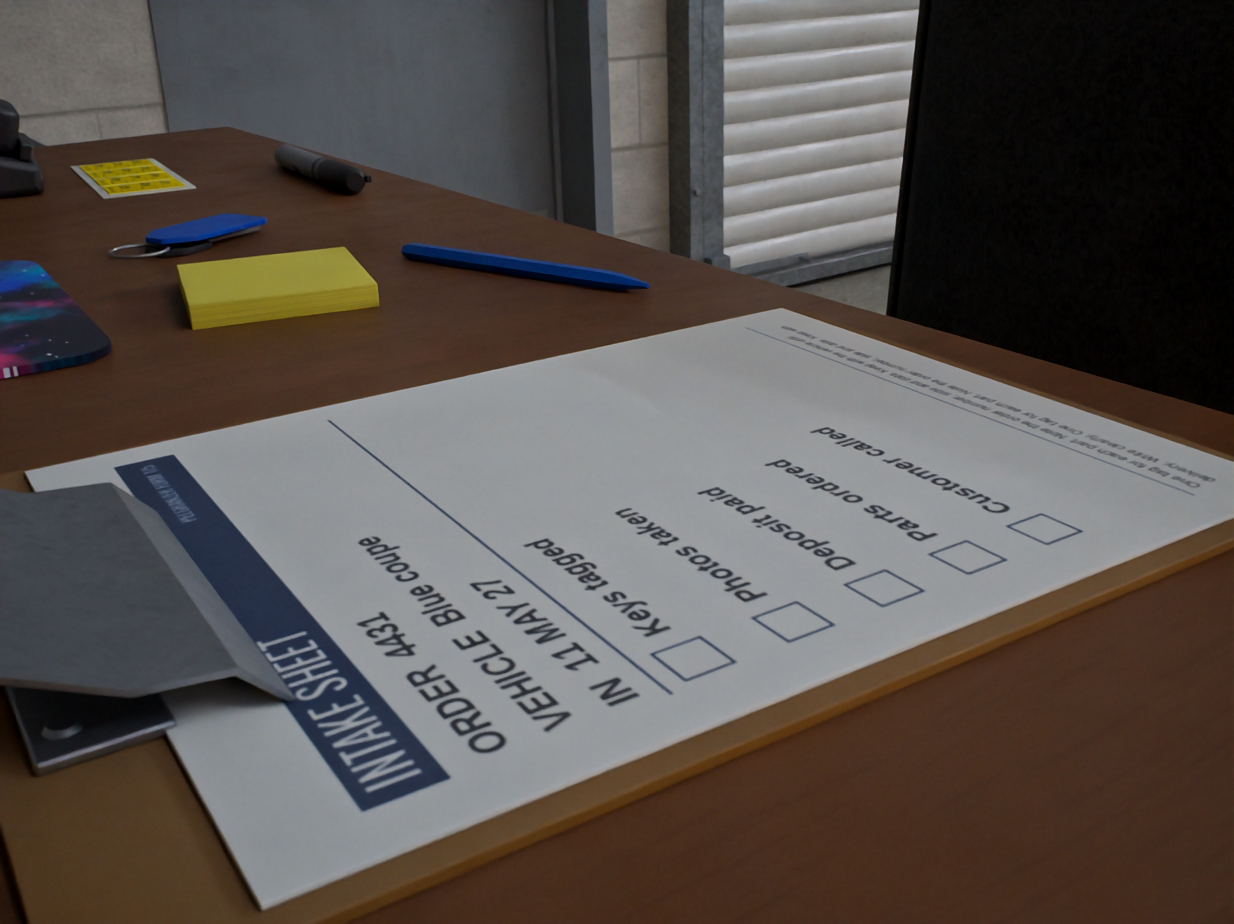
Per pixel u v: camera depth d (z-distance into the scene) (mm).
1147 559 306
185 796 232
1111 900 206
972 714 255
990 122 658
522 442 383
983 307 682
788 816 227
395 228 688
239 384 456
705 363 447
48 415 432
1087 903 205
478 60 2937
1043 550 309
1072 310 641
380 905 208
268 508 345
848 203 3451
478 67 2942
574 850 221
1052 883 210
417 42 2839
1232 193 572
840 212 3440
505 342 493
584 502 342
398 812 224
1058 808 227
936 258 702
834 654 268
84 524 308
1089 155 618
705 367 443
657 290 556
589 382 432
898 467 358
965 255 685
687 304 535
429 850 217
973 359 458
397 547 320
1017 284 662
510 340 495
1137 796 230
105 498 324
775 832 223
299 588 302
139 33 2360
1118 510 328
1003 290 669
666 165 3135
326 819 223
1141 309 616
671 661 267
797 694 257
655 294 551
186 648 254
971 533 318
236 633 274
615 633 278
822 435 382
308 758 239
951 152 680
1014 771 237
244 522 337
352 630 283
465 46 2908
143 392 451
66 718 249
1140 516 324
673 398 415
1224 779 233
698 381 430
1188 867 212
